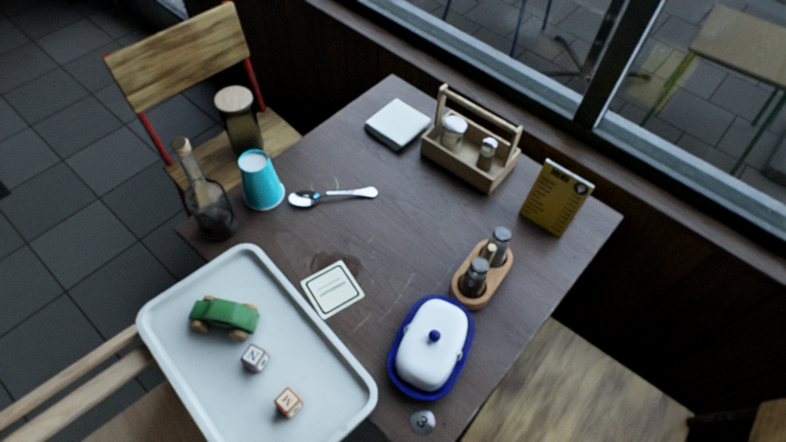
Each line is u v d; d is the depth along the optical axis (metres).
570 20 2.756
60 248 1.814
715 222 1.033
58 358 1.582
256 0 1.640
